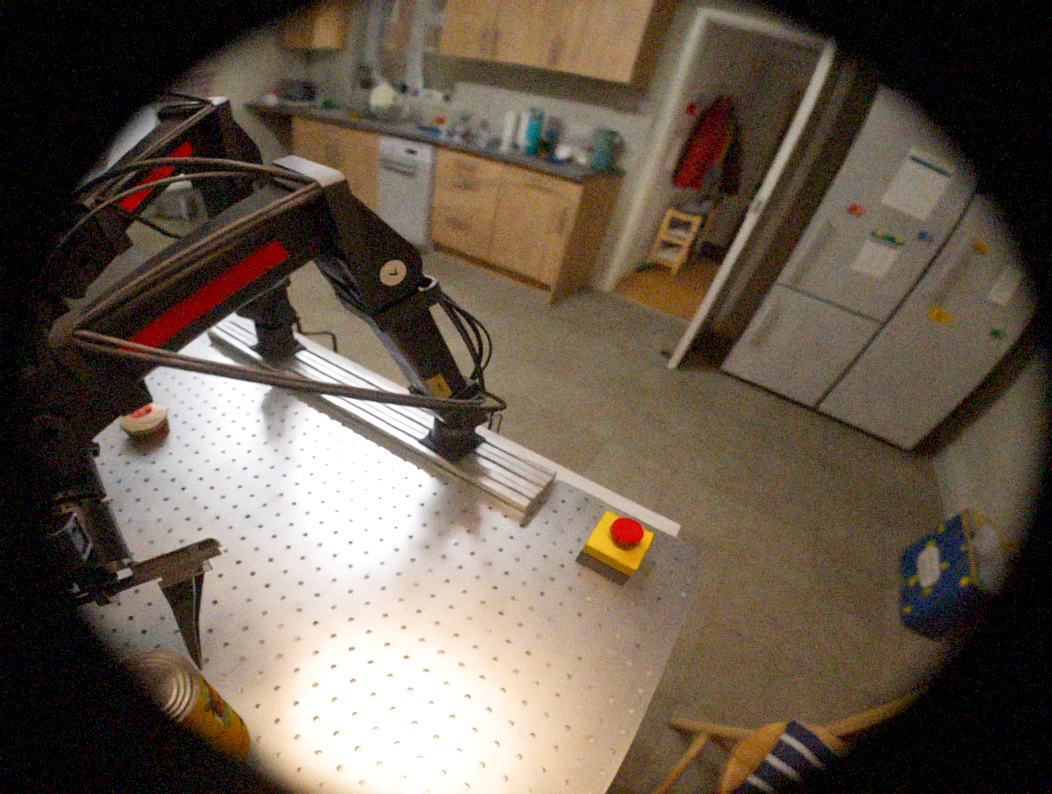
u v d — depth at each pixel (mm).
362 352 2069
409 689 416
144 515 492
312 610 452
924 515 1839
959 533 1327
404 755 356
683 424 2070
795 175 2312
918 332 1890
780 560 1506
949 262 1637
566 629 489
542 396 2046
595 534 545
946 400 1968
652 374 2395
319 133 3019
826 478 1934
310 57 3298
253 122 3334
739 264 2261
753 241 2234
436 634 458
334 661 414
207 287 255
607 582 549
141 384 274
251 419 659
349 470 618
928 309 1818
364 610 464
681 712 1039
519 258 2804
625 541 516
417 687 410
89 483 264
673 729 1000
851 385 2183
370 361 2023
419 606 481
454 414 545
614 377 2298
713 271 4238
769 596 1375
